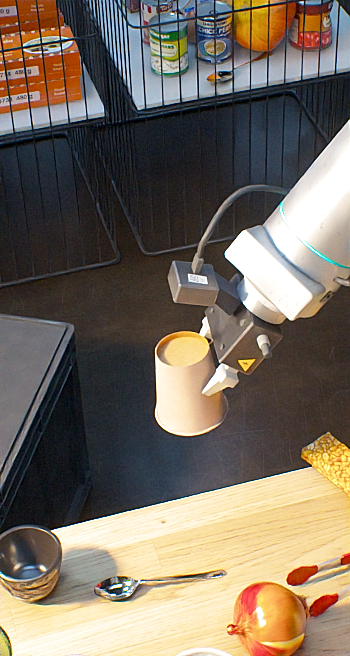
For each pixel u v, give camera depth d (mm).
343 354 2753
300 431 2587
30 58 2683
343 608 1306
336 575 1337
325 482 1434
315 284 1217
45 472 2182
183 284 1238
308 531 1382
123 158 3344
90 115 2734
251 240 1213
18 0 2766
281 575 1340
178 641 1283
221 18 2793
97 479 2509
